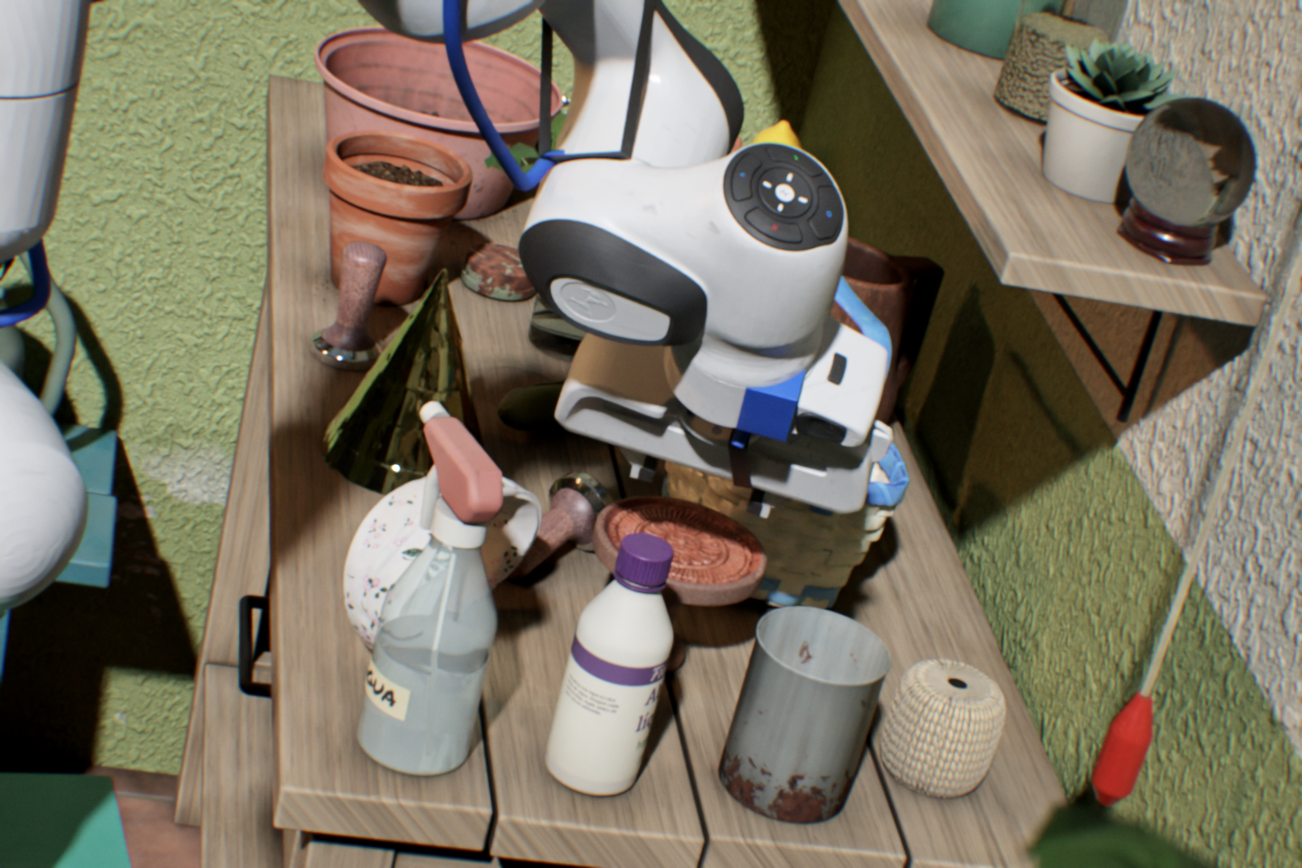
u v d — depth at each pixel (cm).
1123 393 177.8
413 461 194.8
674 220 145.1
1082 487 188.3
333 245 222.7
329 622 177.9
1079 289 158.0
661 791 169.3
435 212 218.3
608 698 163.3
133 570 291.8
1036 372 200.4
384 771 164.2
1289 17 164.9
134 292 276.2
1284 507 156.8
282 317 217.1
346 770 163.3
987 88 183.5
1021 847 172.8
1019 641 196.2
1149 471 177.1
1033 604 194.5
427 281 230.3
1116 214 166.6
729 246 143.8
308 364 210.7
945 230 226.1
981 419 210.9
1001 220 160.7
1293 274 142.6
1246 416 146.3
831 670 173.6
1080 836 13.4
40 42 118.4
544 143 149.6
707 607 191.3
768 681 166.3
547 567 191.2
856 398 156.5
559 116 218.9
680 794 169.5
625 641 161.9
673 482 197.2
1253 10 170.4
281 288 222.0
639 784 169.4
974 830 173.4
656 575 161.3
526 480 202.1
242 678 185.2
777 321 147.5
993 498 205.8
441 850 168.4
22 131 120.0
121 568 291.6
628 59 150.8
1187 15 180.9
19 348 260.4
